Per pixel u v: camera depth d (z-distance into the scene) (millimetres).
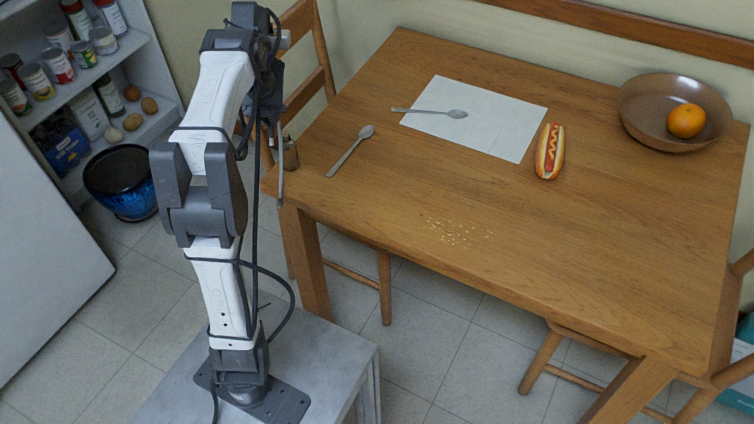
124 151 2058
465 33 1465
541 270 1029
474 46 1480
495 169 1194
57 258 1648
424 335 1758
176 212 650
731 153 1204
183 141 630
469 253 1058
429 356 1713
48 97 1875
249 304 797
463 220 1109
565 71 1400
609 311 972
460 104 1331
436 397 1631
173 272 1936
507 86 1370
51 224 1584
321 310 1619
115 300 1872
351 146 1251
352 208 1137
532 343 1730
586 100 1328
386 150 1240
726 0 1111
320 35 1476
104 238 2040
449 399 1626
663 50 1243
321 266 1489
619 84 1354
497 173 1187
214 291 724
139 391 1669
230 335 774
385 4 1525
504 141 1247
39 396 1668
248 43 739
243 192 683
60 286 1698
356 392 948
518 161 1207
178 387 920
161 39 2163
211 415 889
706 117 1230
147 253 1991
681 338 936
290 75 1937
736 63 1172
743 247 1517
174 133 639
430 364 1696
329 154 1237
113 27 2065
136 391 1669
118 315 1835
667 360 928
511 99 1338
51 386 1687
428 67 1427
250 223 2065
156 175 626
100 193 1883
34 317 1653
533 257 1048
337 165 1209
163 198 639
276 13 1754
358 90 1376
